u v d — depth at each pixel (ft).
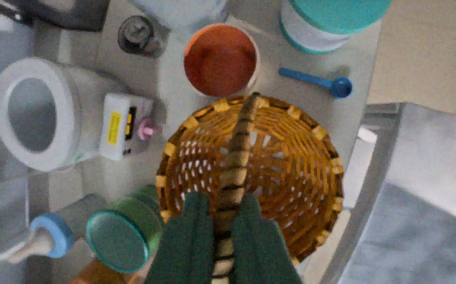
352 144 0.867
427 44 3.213
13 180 0.866
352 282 0.838
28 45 0.856
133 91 0.964
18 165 0.936
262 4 0.839
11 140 0.613
